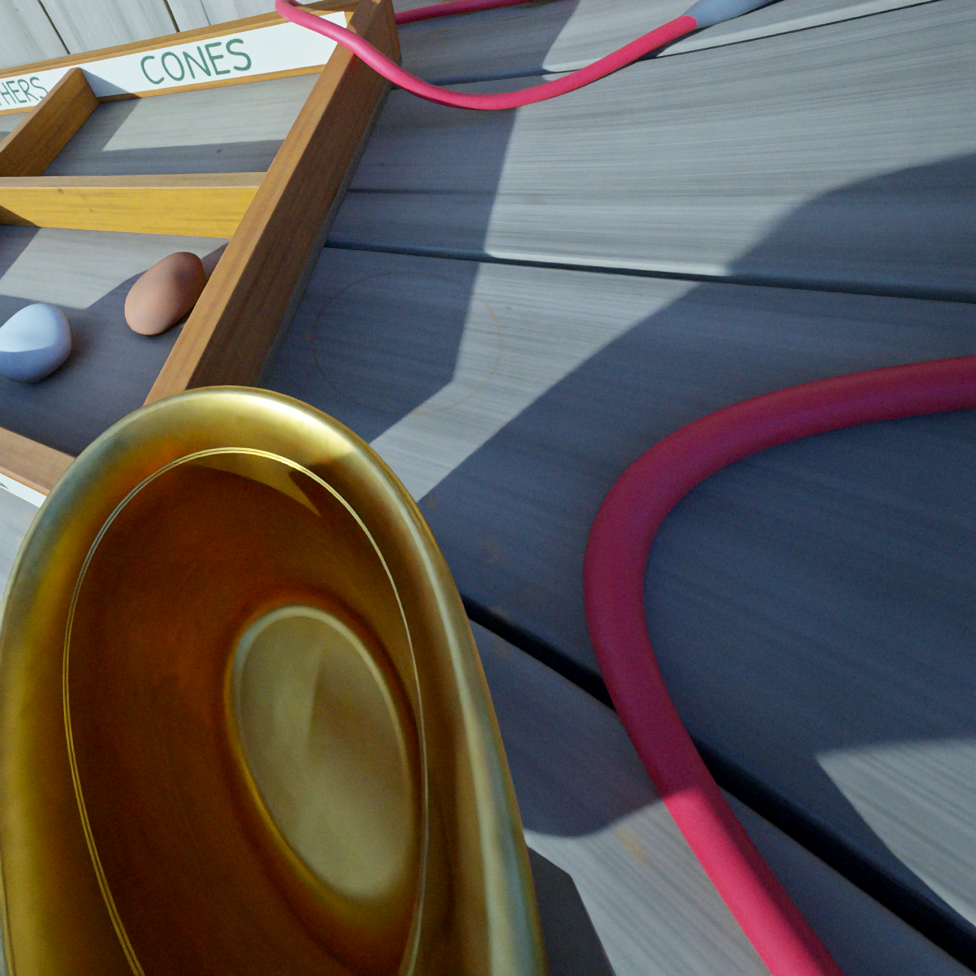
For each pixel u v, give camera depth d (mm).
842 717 131
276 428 111
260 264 203
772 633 136
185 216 268
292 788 129
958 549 141
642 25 262
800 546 142
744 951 123
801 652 135
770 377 161
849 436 152
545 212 214
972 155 188
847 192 187
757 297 173
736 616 138
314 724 132
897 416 150
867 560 141
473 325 195
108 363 243
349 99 260
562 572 146
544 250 203
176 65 378
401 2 365
